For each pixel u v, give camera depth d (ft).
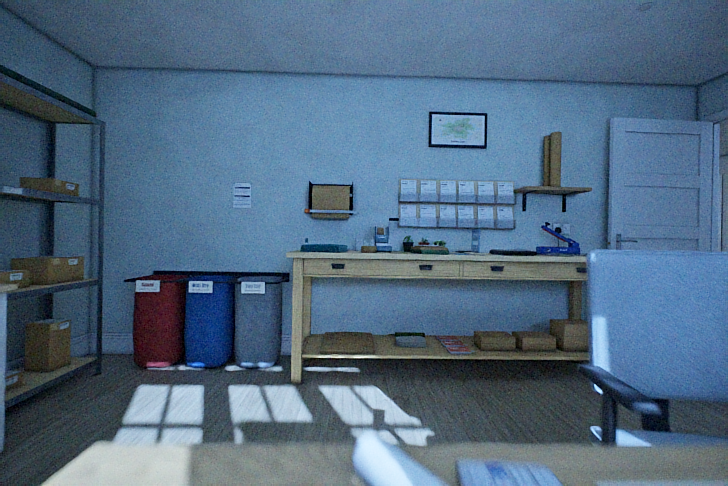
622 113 10.254
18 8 7.336
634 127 9.699
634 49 8.454
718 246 18.275
